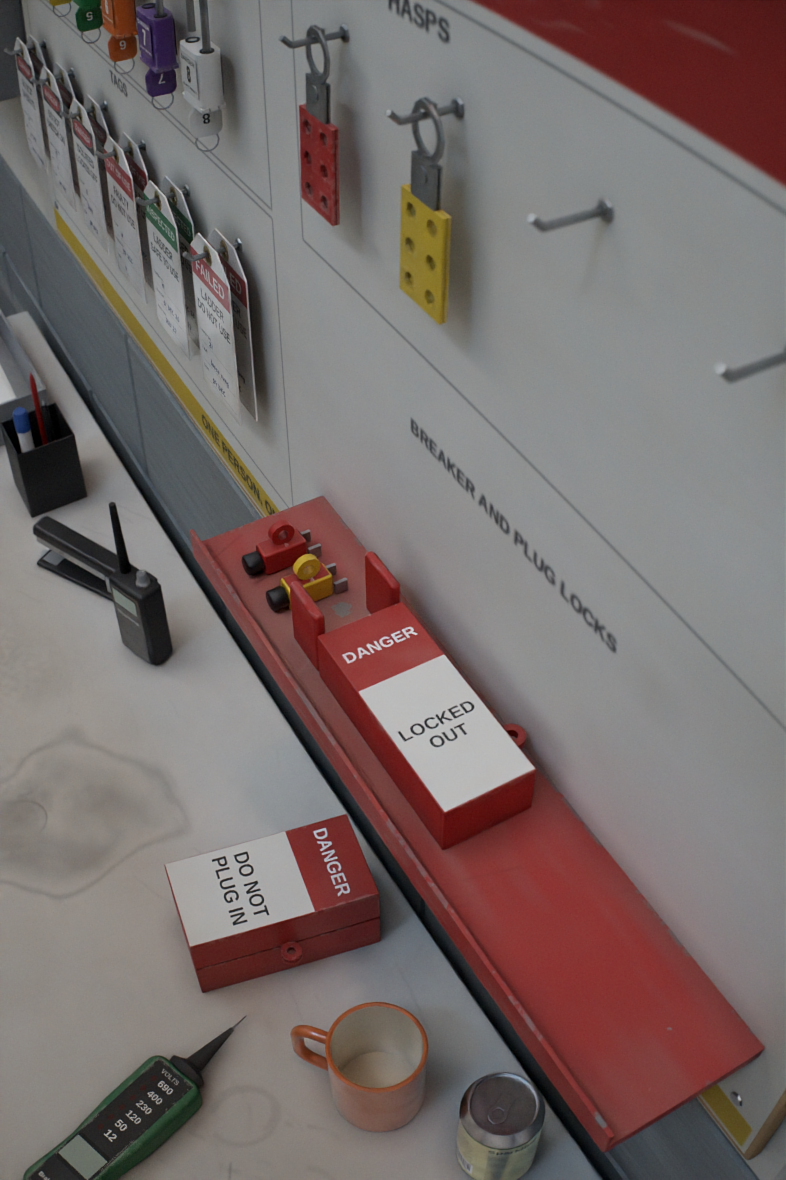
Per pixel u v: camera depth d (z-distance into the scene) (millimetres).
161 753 1331
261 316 991
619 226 545
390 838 786
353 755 836
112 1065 1083
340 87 729
